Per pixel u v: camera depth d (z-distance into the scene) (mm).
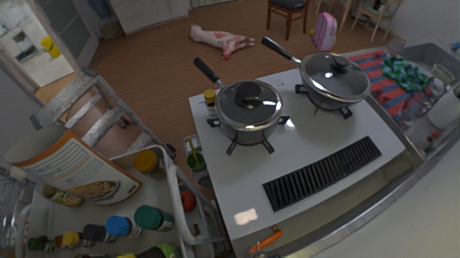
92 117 1666
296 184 389
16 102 1027
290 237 460
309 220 483
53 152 216
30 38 2810
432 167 316
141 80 1952
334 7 3090
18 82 1052
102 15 2600
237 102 396
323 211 493
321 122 487
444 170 234
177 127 1506
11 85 992
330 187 375
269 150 431
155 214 296
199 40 2295
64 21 1831
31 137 234
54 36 1622
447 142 354
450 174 192
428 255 80
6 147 859
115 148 1415
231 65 1970
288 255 267
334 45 2153
